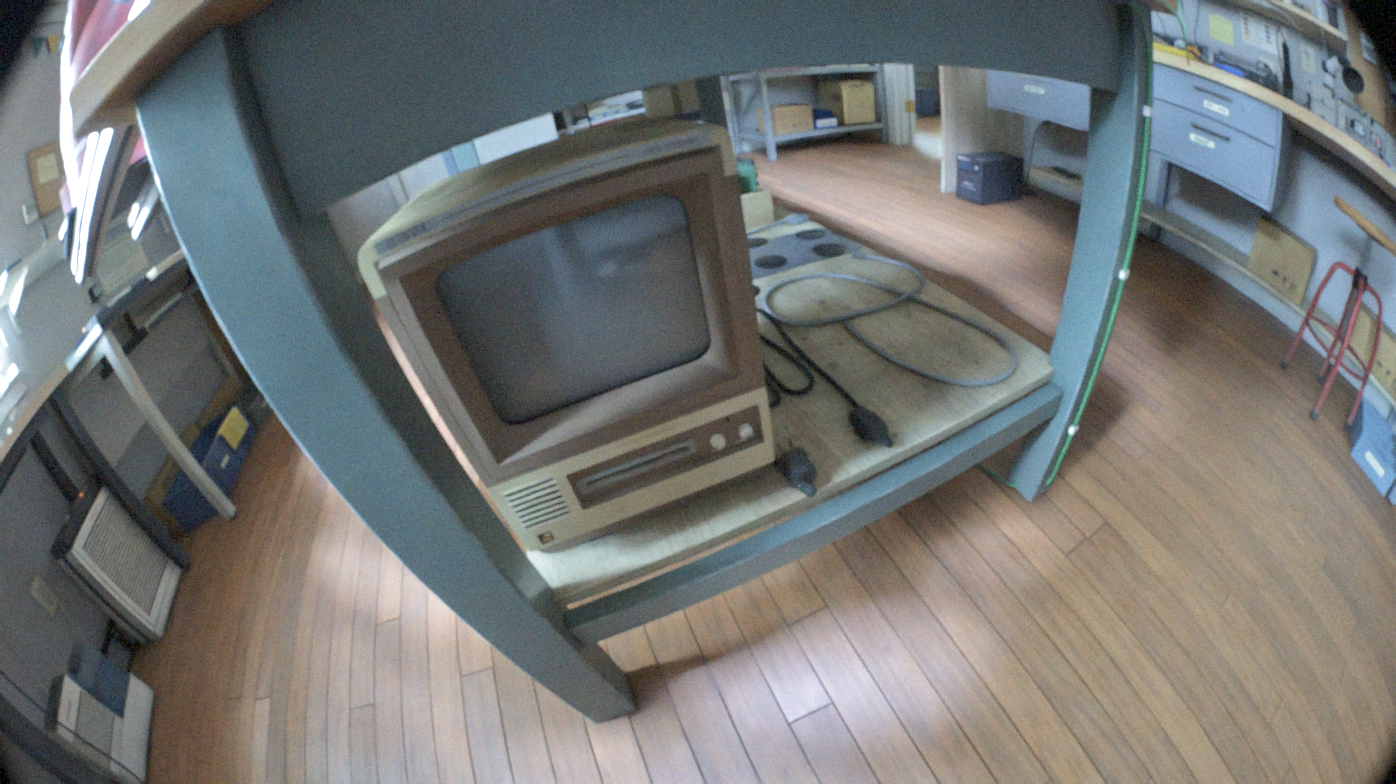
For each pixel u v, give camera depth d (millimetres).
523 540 407
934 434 495
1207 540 486
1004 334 605
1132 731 351
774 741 492
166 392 1096
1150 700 368
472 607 327
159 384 1056
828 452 505
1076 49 233
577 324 334
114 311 551
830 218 1694
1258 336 784
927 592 596
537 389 357
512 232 270
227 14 74
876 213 1685
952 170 1759
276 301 162
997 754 407
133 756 327
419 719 554
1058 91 1035
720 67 196
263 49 105
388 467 236
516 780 484
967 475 727
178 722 480
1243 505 490
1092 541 573
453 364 308
